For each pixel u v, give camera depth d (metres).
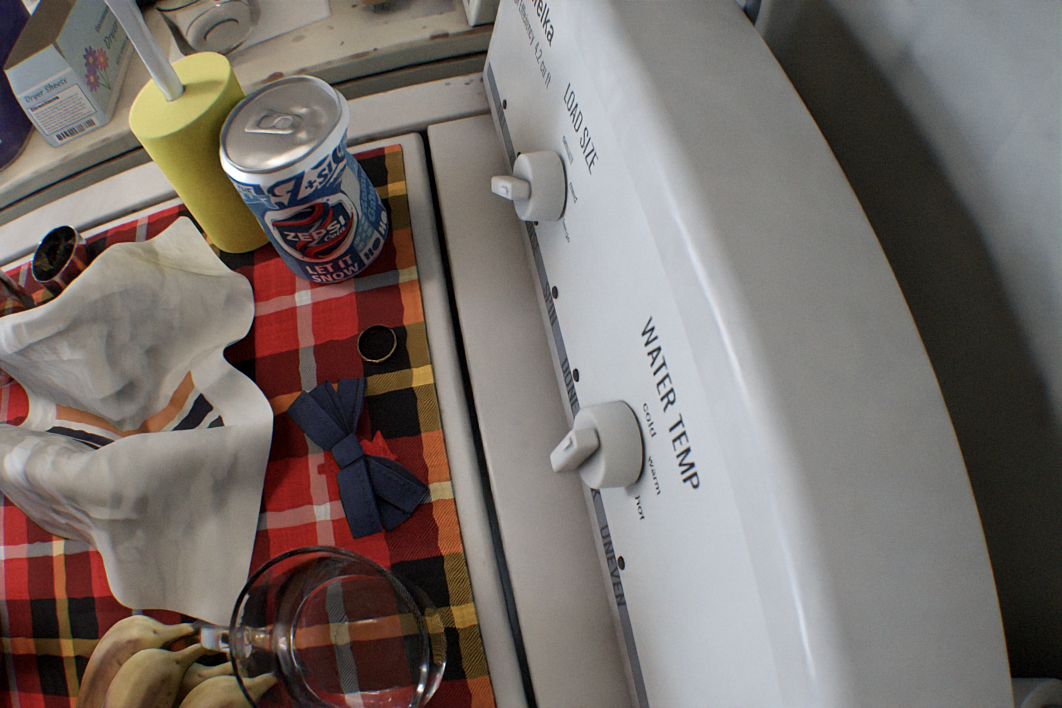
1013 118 0.212
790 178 0.220
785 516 0.173
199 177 0.315
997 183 0.238
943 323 0.310
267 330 0.368
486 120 0.424
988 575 0.166
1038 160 0.205
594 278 0.287
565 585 0.312
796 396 0.185
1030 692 0.196
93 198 0.423
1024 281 0.235
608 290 0.274
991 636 0.157
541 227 0.349
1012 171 0.225
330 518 0.325
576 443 0.247
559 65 0.295
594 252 0.283
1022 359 0.246
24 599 0.303
